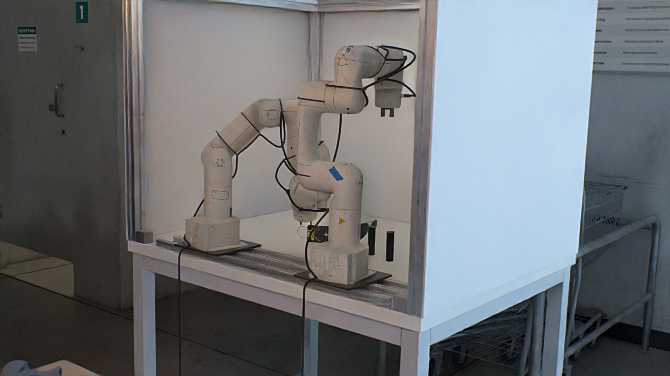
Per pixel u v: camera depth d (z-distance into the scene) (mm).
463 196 1784
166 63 2420
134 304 2417
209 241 2171
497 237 1942
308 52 2919
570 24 2124
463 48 1704
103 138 4434
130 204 2361
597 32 4129
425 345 1765
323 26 2909
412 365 1758
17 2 4840
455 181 1747
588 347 4072
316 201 2323
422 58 1642
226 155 2186
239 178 2724
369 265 2160
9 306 4536
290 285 1963
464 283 1838
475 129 1789
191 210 2572
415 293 1730
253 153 2762
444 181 1710
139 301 2399
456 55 1685
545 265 2193
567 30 2114
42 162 4863
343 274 1871
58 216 4817
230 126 2308
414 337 1746
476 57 1752
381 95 2068
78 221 4683
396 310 1760
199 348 3952
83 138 4557
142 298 2388
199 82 2531
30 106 4878
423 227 1687
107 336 4088
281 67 2819
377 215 2845
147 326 2415
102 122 4423
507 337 3893
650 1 3945
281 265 2084
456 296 1816
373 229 2261
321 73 2933
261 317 4458
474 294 1884
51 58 4675
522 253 2066
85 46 4445
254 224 2667
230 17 2600
